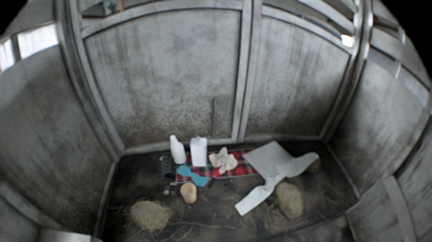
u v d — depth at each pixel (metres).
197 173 0.926
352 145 0.811
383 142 0.478
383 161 0.498
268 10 0.389
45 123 0.362
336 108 0.867
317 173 0.902
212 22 0.480
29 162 0.284
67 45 0.323
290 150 1.054
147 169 0.958
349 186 0.809
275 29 0.491
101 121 0.792
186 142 1.059
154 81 0.704
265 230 0.687
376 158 0.566
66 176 0.518
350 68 0.548
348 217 0.652
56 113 0.425
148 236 0.681
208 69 0.691
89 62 0.495
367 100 0.542
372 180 0.617
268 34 0.521
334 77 0.670
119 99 0.740
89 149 0.728
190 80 0.733
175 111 0.880
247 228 0.701
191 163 0.979
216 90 0.798
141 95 0.755
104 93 0.682
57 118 0.438
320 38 0.467
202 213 0.763
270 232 0.677
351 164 0.846
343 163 0.942
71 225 0.500
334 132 1.007
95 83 0.598
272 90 0.809
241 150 1.049
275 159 0.988
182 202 0.805
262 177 0.897
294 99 0.858
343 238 0.581
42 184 0.354
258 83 0.771
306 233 0.649
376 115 0.495
